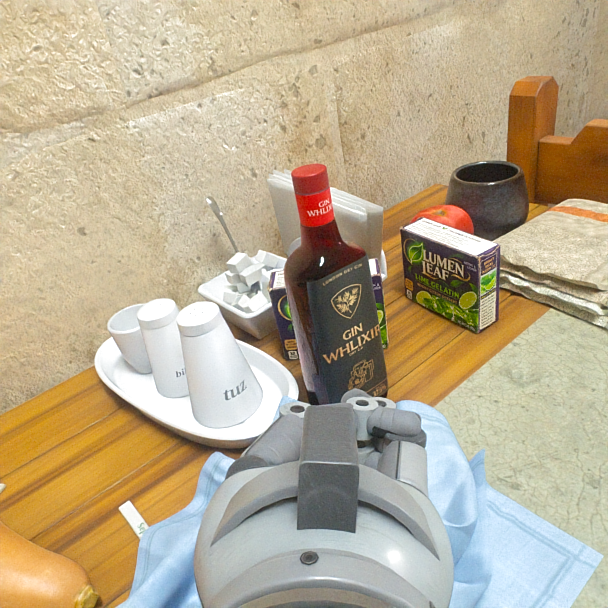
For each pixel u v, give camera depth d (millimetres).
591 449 309
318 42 533
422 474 184
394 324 447
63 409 424
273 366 397
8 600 256
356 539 122
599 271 404
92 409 418
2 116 382
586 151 543
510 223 512
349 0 540
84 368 490
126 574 291
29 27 374
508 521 278
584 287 404
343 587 104
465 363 391
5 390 450
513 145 593
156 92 446
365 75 587
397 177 677
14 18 367
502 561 261
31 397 467
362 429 211
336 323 312
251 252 569
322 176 276
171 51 443
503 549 266
